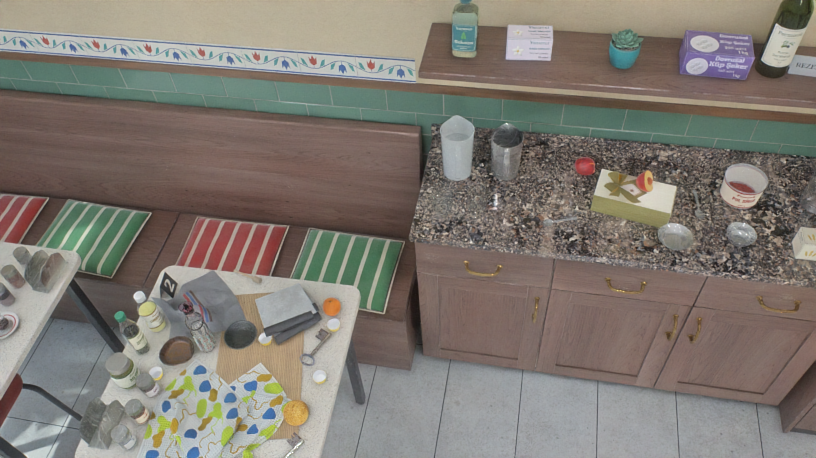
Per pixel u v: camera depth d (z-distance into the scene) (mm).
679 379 2620
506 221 2225
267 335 2135
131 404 1975
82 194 3023
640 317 2355
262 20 2243
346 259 2701
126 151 2777
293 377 2086
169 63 2459
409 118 2453
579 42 2008
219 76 2458
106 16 2354
